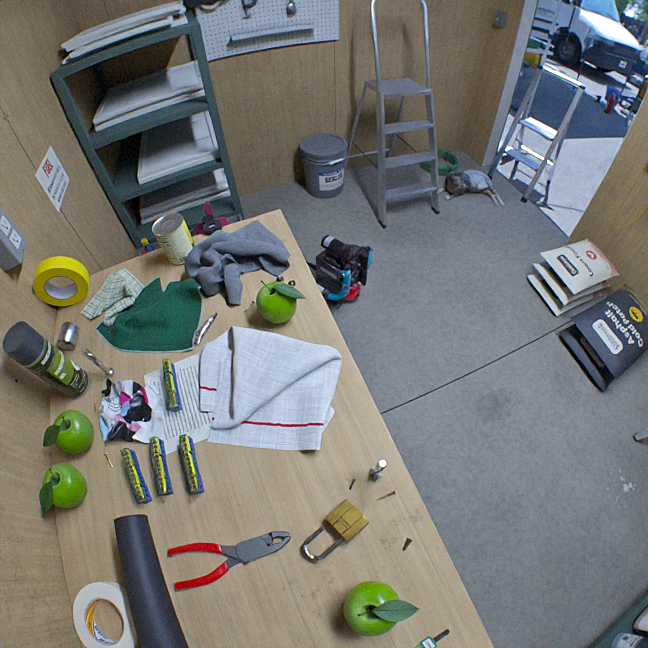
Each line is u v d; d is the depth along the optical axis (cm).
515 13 155.0
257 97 180.5
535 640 89.0
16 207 58.3
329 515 45.5
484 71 207.1
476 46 193.0
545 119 332.7
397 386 154.3
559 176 257.6
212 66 154.4
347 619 34.7
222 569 41.8
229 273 68.2
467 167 255.9
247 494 49.0
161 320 65.7
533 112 341.9
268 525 46.5
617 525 110.7
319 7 144.7
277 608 39.5
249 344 59.7
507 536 115.3
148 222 158.7
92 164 109.8
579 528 113.0
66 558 40.3
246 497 48.8
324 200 228.7
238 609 39.1
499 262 196.6
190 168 135.5
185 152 139.4
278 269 73.9
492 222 217.3
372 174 246.7
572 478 125.8
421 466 134.0
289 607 39.6
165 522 45.9
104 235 114.5
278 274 73.1
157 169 130.5
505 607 99.0
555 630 89.9
